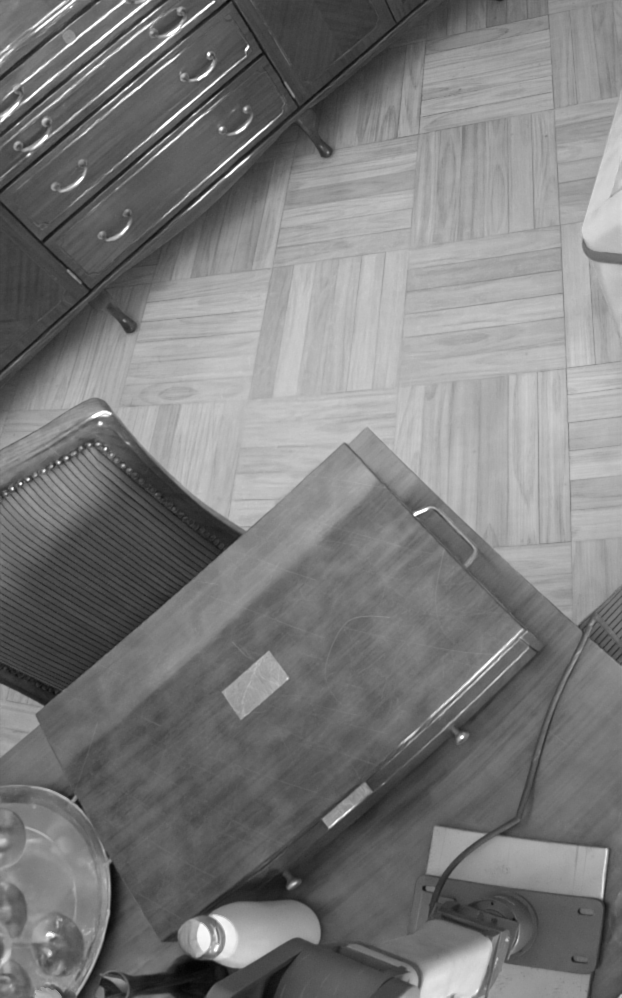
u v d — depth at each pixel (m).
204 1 2.194
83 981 0.710
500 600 0.928
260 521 0.989
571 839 0.737
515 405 1.926
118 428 1.110
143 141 2.227
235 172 2.445
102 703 0.876
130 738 0.839
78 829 0.854
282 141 2.762
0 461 1.051
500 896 0.681
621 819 0.737
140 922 0.765
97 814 0.783
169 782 0.795
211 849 0.734
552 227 2.224
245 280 2.425
